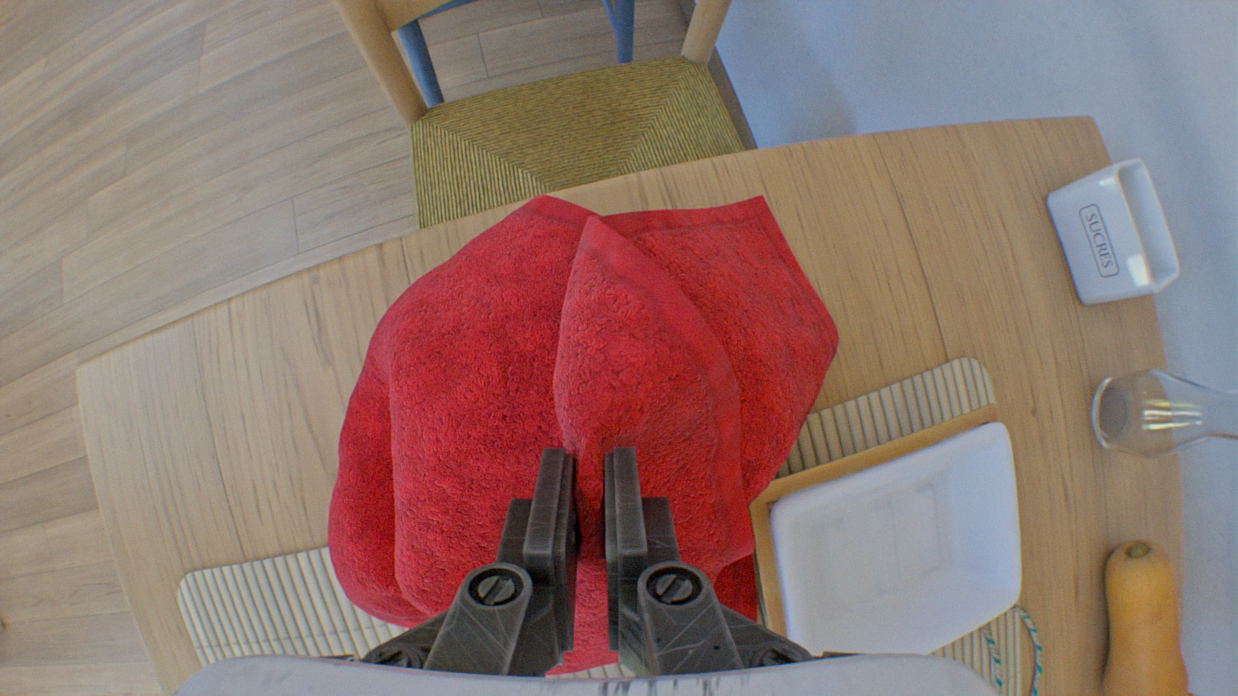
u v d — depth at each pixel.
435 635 0.073
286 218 0.934
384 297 0.209
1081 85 0.287
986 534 0.177
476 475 0.156
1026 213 0.236
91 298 0.881
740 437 0.153
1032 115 0.349
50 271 0.874
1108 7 0.233
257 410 0.201
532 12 1.005
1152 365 0.238
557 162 0.520
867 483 0.164
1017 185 0.237
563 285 0.173
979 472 0.179
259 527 0.196
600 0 1.018
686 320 0.131
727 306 0.179
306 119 0.952
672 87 0.533
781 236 0.218
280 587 0.193
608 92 0.527
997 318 0.229
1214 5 0.161
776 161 0.226
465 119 0.515
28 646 0.779
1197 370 0.247
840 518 0.189
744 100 0.931
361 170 0.952
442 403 0.158
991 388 0.223
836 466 0.176
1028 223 0.236
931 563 0.187
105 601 0.824
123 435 0.193
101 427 0.192
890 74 0.521
